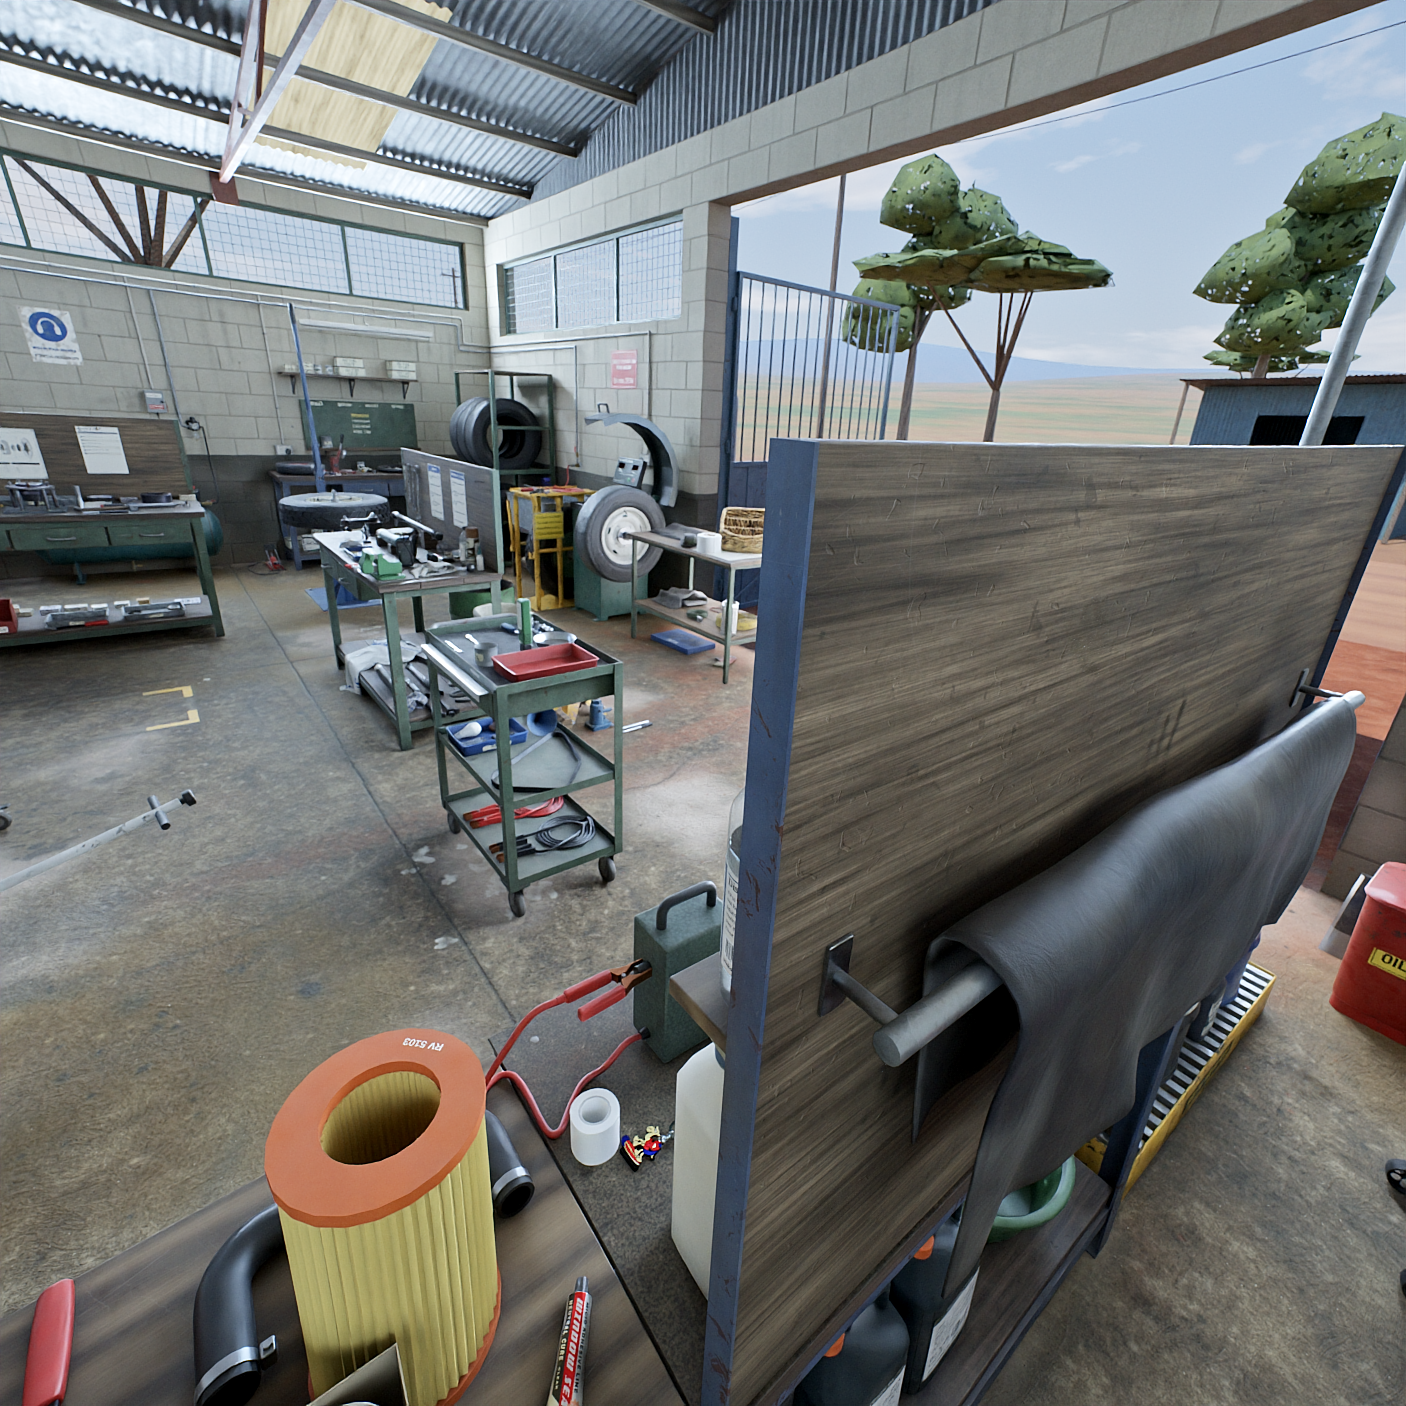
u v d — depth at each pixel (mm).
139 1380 643
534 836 2712
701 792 3370
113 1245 1531
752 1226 539
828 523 356
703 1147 644
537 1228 754
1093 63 2964
